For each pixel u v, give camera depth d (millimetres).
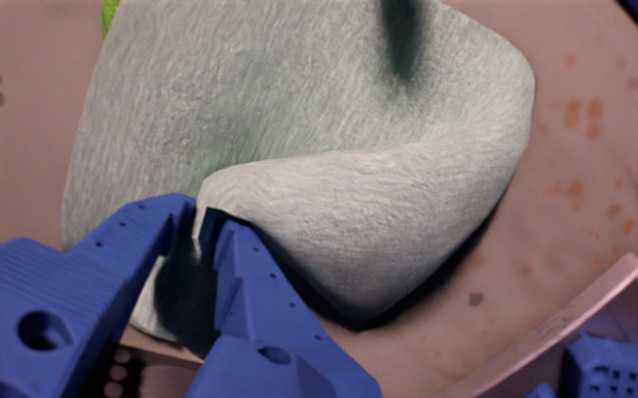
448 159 101
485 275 143
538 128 124
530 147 126
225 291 83
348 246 103
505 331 150
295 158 110
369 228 102
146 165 103
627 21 106
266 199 97
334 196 101
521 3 112
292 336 66
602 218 130
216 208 99
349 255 105
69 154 149
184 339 138
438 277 146
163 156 104
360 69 122
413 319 153
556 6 110
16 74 141
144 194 105
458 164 101
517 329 149
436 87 121
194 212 107
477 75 116
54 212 160
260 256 89
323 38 119
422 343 156
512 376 139
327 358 63
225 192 95
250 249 90
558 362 135
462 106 119
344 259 105
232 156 121
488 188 105
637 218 128
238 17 108
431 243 108
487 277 143
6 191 161
